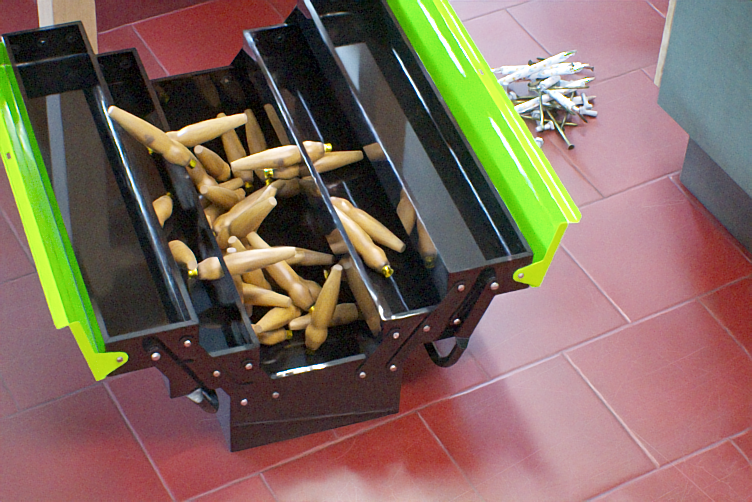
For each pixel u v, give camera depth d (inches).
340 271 82.74
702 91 89.42
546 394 84.29
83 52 89.60
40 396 82.66
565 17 104.78
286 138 87.98
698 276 90.29
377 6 92.55
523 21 104.30
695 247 91.75
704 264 90.92
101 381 83.49
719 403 84.41
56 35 88.41
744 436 83.06
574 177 95.03
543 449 81.95
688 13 88.36
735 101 87.26
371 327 80.37
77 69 88.82
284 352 85.29
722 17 86.03
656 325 87.77
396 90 89.28
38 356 84.37
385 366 80.41
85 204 82.10
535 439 82.34
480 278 78.55
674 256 91.22
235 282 83.61
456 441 82.04
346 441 81.72
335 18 93.12
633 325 87.69
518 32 103.54
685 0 88.23
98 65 85.92
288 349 85.44
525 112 98.18
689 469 81.53
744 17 84.52
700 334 87.49
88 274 79.00
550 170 80.09
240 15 103.37
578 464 81.43
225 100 94.86
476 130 84.96
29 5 103.11
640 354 86.37
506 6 105.23
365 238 83.29
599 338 86.97
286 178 86.84
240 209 89.14
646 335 87.26
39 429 81.30
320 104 91.45
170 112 94.16
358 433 82.08
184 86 93.30
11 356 84.29
